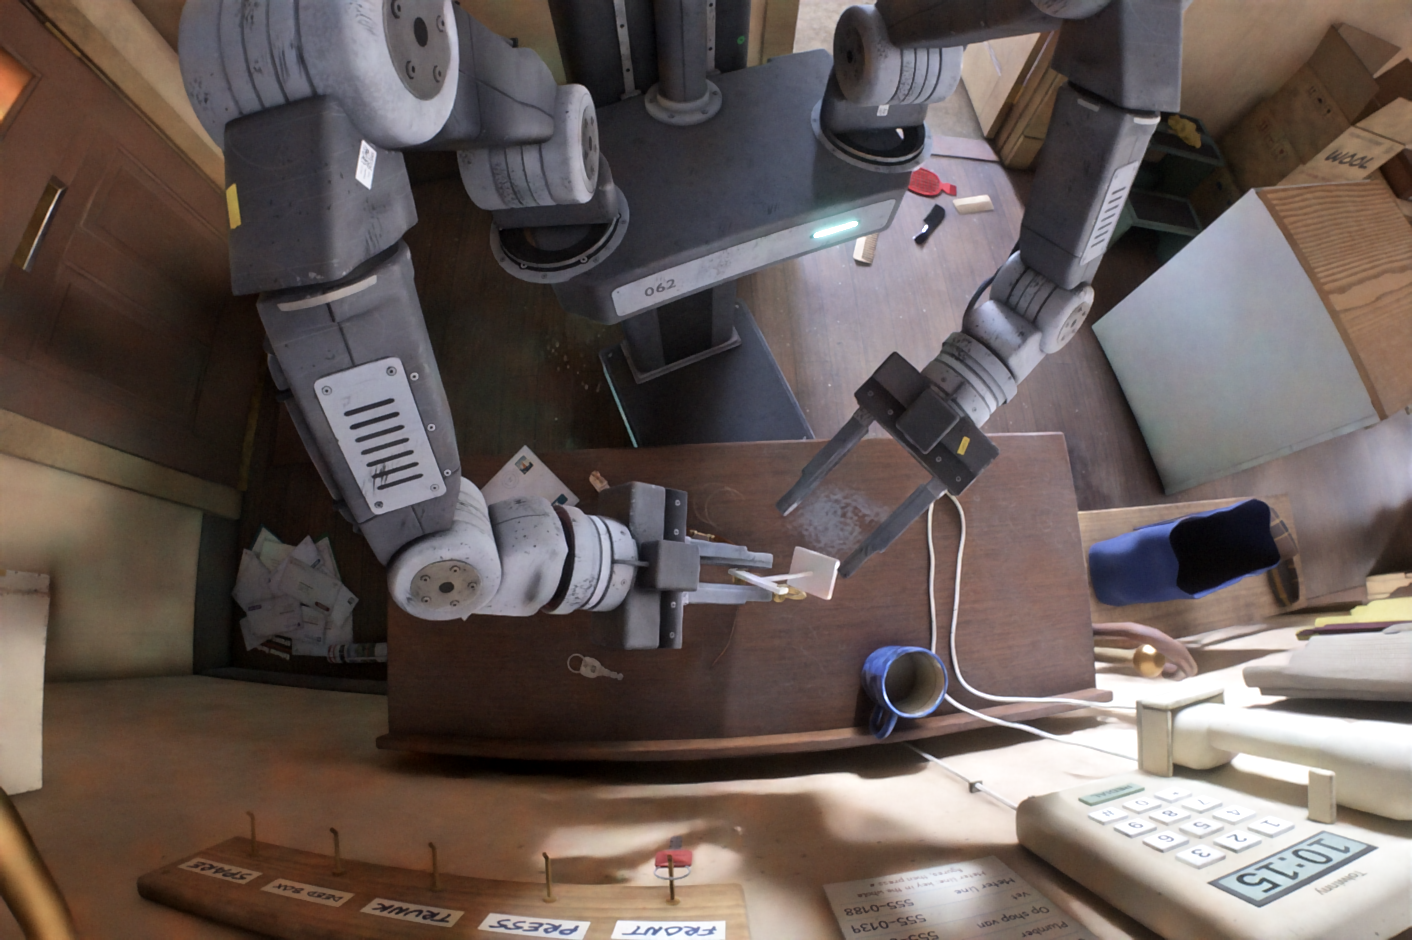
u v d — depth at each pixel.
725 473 0.723
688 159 0.547
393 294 0.191
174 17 0.930
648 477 0.722
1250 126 1.334
